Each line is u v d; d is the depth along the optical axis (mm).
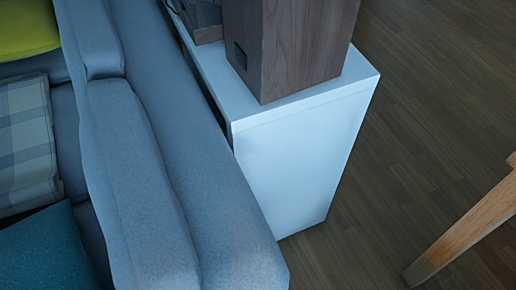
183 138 663
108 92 666
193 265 494
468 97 1865
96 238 905
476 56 2065
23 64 1272
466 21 2268
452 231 977
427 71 1975
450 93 1878
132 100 668
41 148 1033
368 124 1734
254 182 934
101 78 737
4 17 1225
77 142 1067
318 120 836
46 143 1045
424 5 2362
